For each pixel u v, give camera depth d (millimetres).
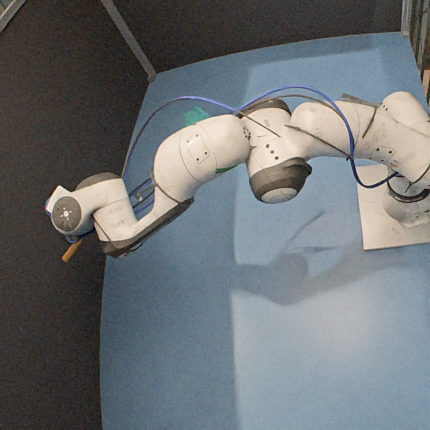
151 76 1331
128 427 798
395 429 836
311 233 1054
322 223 1067
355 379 890
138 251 1029
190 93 1303
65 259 710
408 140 675
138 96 1264
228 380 880
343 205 1090
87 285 892
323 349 922
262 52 1385
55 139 766
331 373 896
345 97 1259
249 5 1174
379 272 1007
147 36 1165
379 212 1066
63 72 768
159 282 988
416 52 1949
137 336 917
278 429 831
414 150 683
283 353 916
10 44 507
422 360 910
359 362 909
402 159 691
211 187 1120
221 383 876
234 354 910
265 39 1356
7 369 481
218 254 1027
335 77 1308
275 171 573
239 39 1325
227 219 1073
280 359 909
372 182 1106
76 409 698
